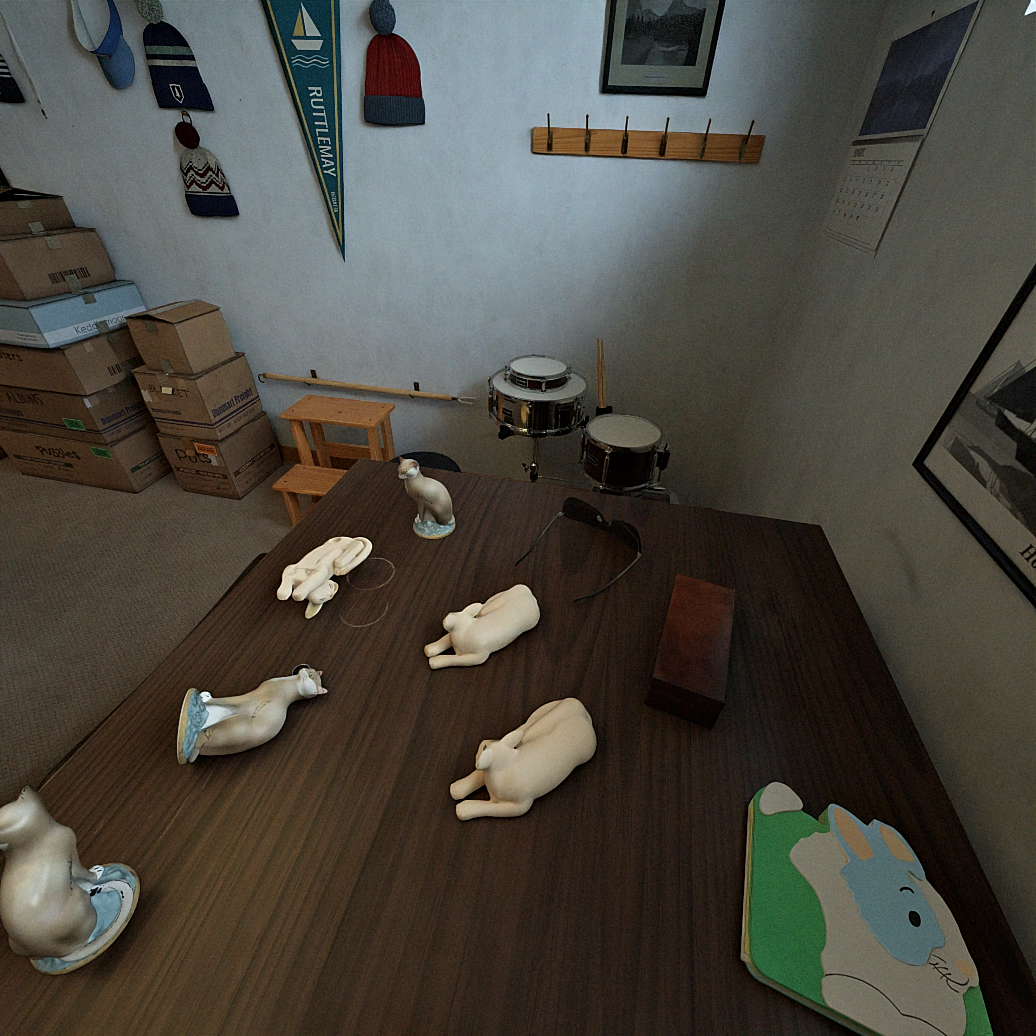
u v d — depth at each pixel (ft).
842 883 1.215
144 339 6.067
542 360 5.672
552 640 1.877
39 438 7.009
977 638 2.103
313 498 7.037
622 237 5.304
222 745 1.403
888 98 3.665
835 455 3.643
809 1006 1.077
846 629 1.978
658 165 4.868
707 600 1.851
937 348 2.666
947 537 2.372
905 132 3.343
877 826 1.314
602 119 4.745
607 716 1.630
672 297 5.555
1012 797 1.831
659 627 1.949
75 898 1.056
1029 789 1.771
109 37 5.023
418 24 4.609
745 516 2.586
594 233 5.336
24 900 0.981
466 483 2.741
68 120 5.764
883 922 1.147
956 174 2.736
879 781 1.491
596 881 1.257
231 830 1.319
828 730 1.619
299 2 4.651
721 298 5.458
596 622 1.958
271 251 6.196
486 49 4.615
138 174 5.968
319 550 2.041
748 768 1.507
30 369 6.211
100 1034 1.011
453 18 4.534
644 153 4.788
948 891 1.269
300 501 7.323
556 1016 1.058
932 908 1.181
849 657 1.865
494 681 1.722
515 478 7.520
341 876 1.245
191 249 6.400
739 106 4.488
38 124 5.861
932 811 1.426
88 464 7.133
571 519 2.506
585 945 1.155
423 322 6.339
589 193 5.127
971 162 2.625
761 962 1.097
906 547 2.666
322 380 6.986
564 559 2.256
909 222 3.136
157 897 1.197
